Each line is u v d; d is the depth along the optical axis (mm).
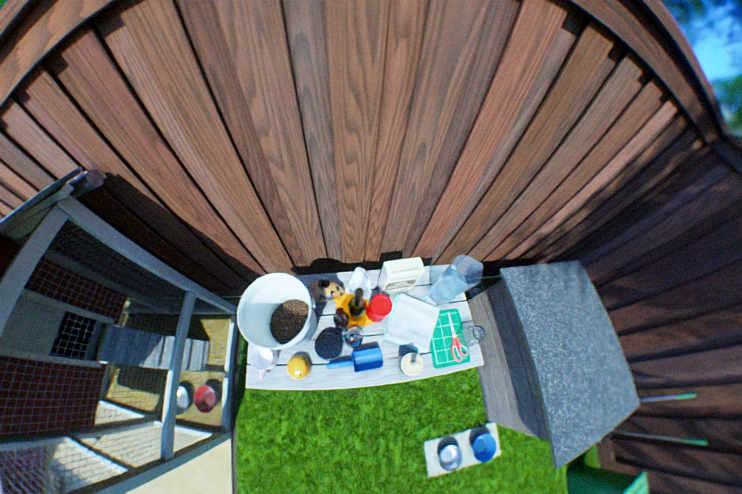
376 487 880
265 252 1013
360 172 622
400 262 651
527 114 410
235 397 1195
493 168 614
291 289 690
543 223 933
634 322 719
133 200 549
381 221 890
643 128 296
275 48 281
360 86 377
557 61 256
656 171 441
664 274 526
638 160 418
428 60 316
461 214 865
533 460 847
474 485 825
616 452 596
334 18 242
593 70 227
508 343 964
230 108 389
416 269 637
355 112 438
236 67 299
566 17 163
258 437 1047
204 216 711
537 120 404
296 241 980
